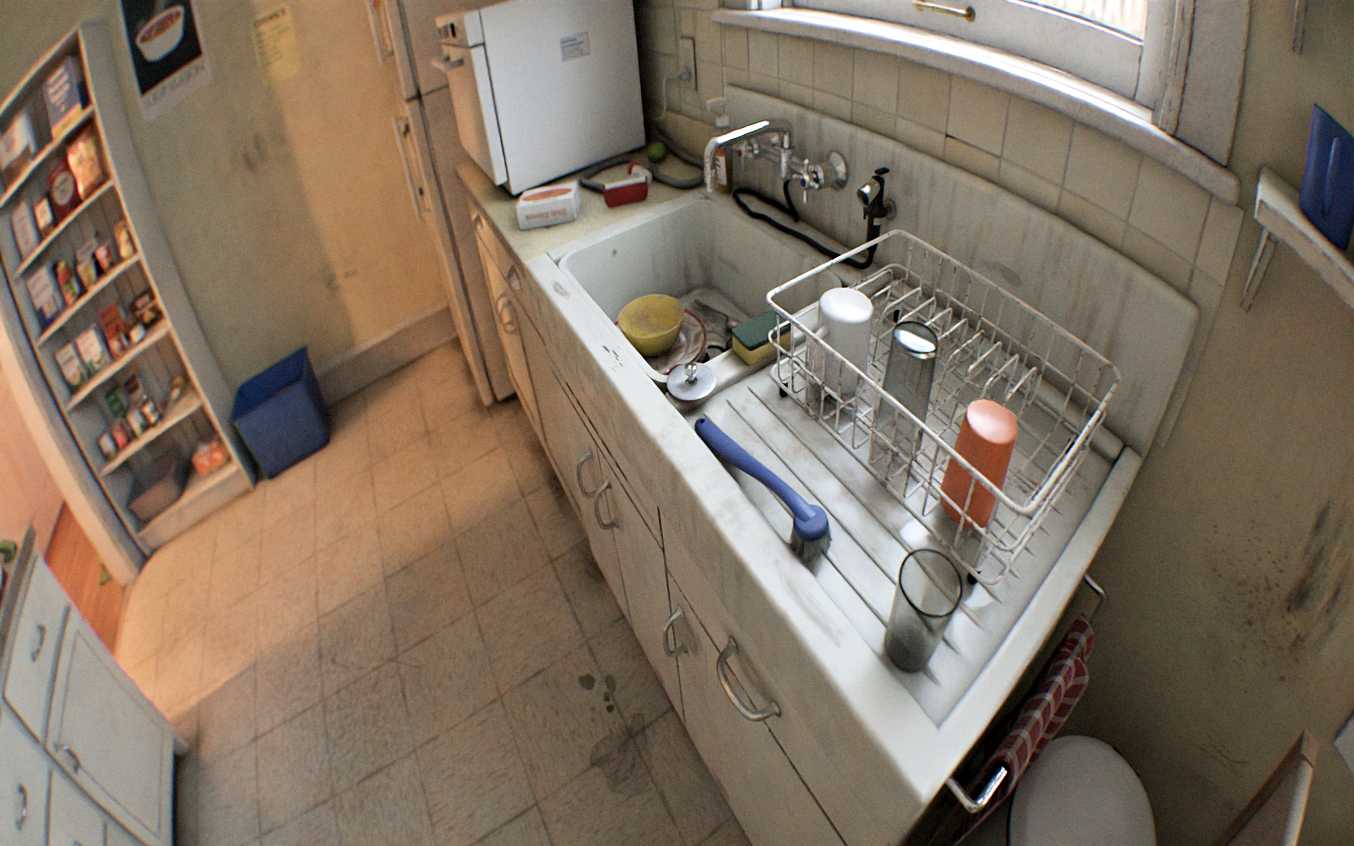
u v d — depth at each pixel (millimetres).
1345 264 193
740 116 1201
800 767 652
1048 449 647
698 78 1344
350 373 2581
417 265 2579
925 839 1091
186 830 1124
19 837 365
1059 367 693
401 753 1365
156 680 1487
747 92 1157
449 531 1925
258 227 2028
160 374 1921
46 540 2001
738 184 1305
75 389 1493
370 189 2283
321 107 1991
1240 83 328
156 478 2046
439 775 1323
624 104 1484
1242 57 312
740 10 1078
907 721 441
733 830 1187
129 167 1429
